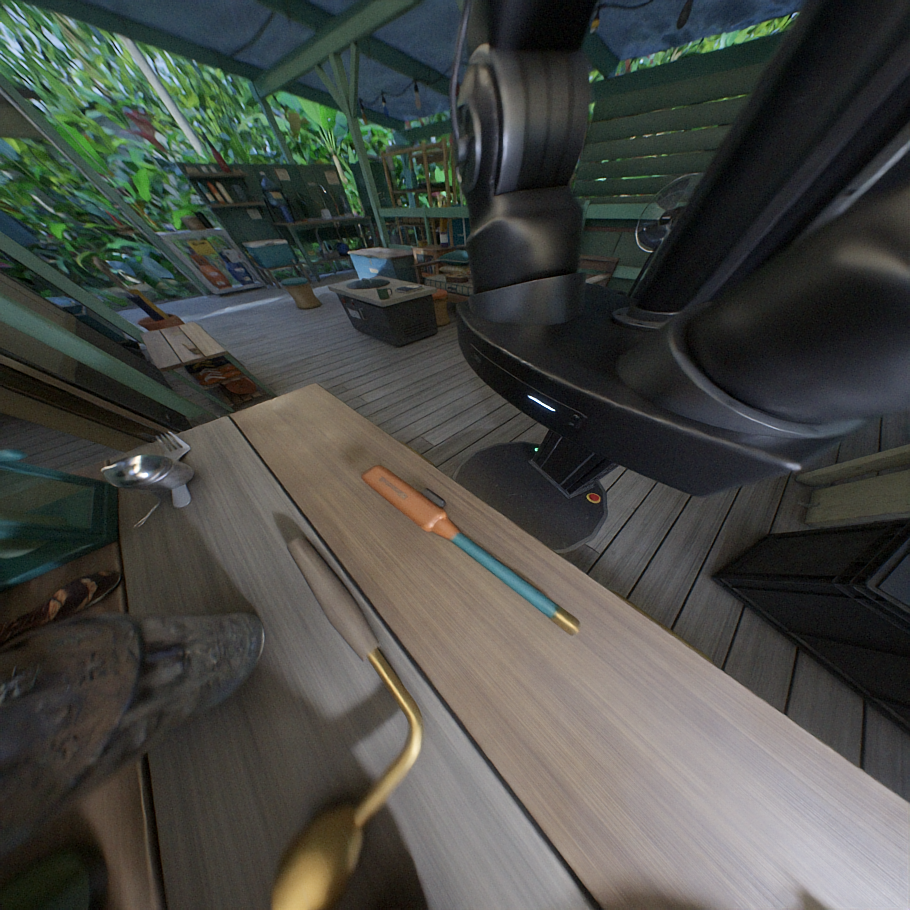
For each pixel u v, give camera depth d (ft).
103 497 0.849
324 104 11.081
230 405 5.278
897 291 0.297
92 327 5.829
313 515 0.809
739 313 0.440
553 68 0.605
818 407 0.428
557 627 0.579
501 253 0.840
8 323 2.913
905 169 0.570
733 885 0.360
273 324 9.258
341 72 7.431
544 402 0.785
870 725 2.019
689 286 0.776
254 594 0.651
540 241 0.802
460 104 0.675
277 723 0.488
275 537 0.760
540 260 0.835
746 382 0.456
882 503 2.670
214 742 0.474
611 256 6.639
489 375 1.004
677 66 7.129
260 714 0.498
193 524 0.802
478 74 0.609
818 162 0.644
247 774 0.446
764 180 0.563
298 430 1.113
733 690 0.497
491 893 0.362
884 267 0.301
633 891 0.359
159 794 0.434
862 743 1.966
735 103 4.089
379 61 8.049
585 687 0.508
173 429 4.675
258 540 0.756
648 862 0.374
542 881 0.367
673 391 0.544
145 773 0.454
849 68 0.436
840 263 0.331
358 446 1.027
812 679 2.216
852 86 0.452
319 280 13.906
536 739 0.462
